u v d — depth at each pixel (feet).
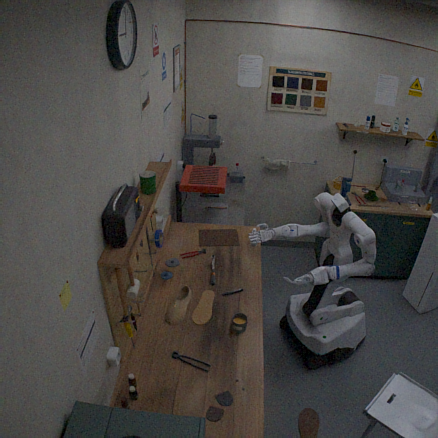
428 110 10.756
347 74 10.482
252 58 10.495
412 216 10.993
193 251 8.796
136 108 6.017
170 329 6.897
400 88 10.501
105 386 5.163
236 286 7.916
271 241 13.983
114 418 3.630
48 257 3.379
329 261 8.644
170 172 9.698
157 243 7.661
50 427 3.323
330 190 11.872
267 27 9.945
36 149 3.001
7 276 2.676
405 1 8.919
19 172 2.766
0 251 2.570
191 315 7.207
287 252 13.811
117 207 4.843
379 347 10.121
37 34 2.683
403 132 10.847
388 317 11.098
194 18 9.942
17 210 2.785
